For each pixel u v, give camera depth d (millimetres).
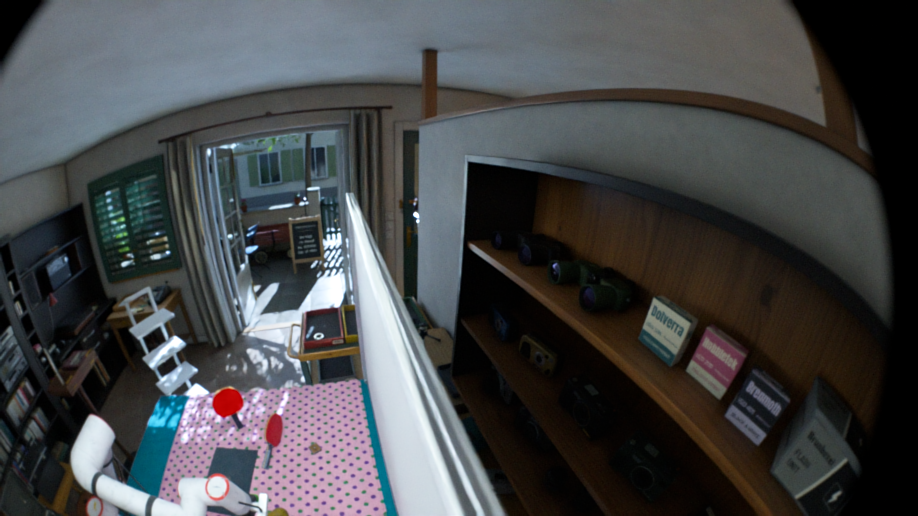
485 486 144
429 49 1460
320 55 1444
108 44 362
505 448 780
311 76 1911
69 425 1240
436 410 198
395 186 2918
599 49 1000
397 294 351
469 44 1328
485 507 132
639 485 376
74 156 1420
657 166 432
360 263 937
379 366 686
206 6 519
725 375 250
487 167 750
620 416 552
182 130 1978
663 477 331
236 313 3116
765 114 155
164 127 1879
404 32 1182
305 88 2221
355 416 1326
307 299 4001
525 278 607
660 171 429
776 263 214
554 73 1631
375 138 2484
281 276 4709
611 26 715
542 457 739
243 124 2192
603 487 406
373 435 1233
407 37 1257
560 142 692
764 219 229
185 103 1704
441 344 1652
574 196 679
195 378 2454
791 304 188
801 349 163
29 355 879
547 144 744
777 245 124
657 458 366
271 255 5663
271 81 1835
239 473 967
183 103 1681
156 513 411
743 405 202
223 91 1750
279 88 2114
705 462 334
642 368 341
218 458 1008
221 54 1027
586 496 537
